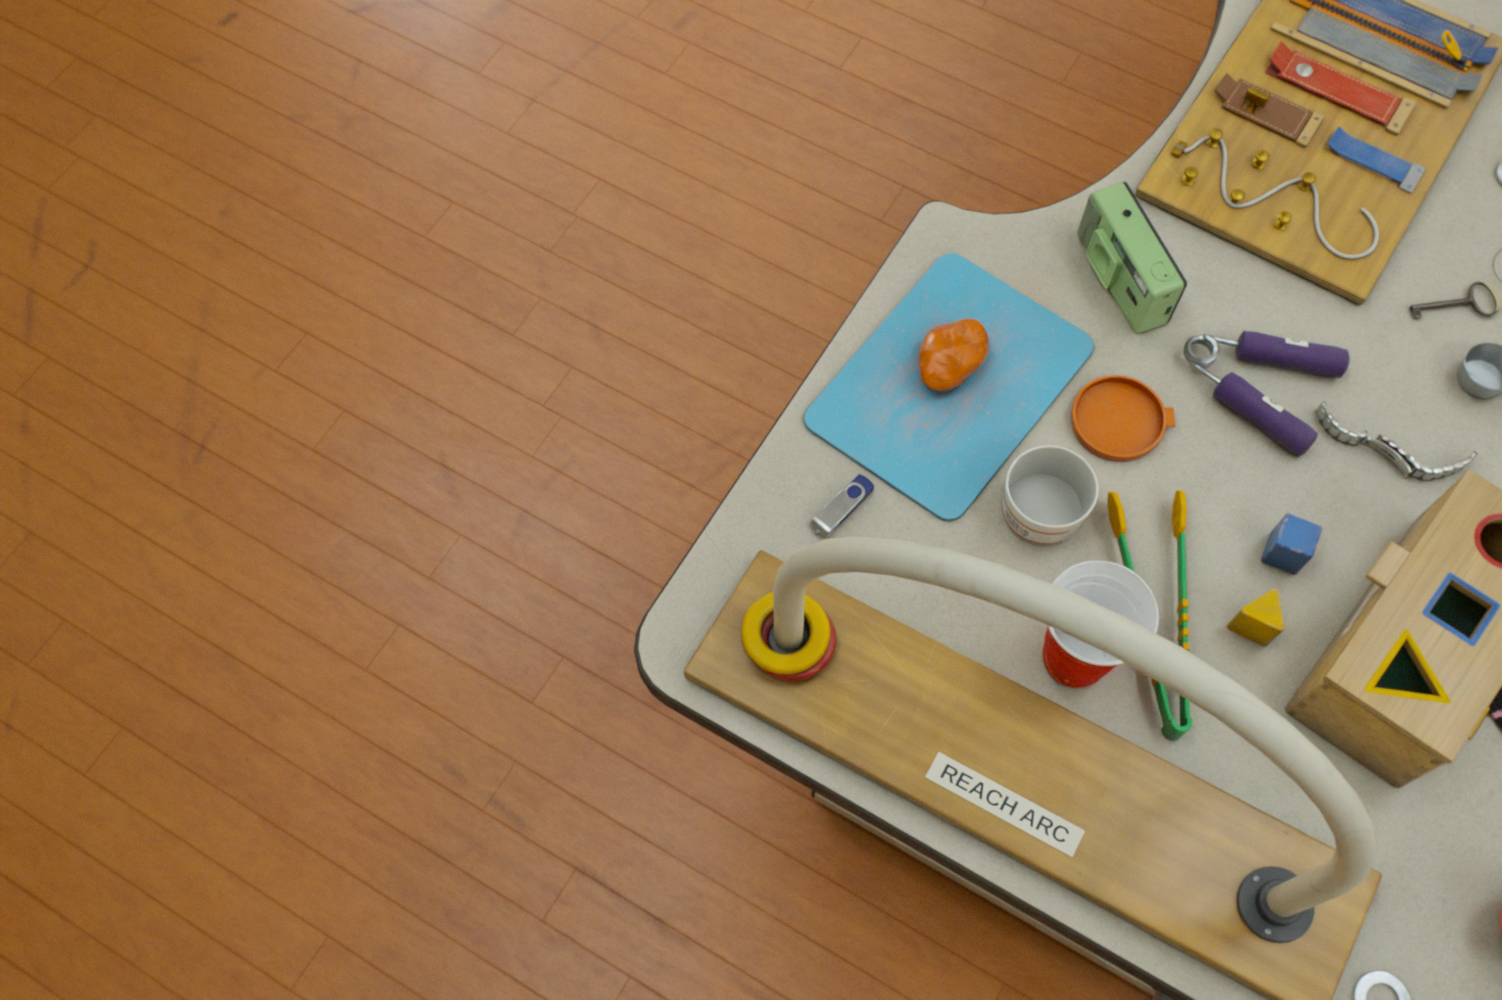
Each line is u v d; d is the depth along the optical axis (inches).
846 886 69.55
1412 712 38.66
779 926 68.83
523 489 78.20
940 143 87.12
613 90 89.01
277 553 76.85
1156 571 44.31
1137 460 45.83
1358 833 31.29
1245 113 50.36
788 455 46.04
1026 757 41.31
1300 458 45.79
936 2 91.53
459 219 85.30
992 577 30.28
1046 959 68.09
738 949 68.43
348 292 83.35
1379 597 40.02
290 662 74.40
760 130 87.66
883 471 45.55
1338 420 46.32
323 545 77.01
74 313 82.99
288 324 82.53
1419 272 48.51
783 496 45.46
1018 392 46.63
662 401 80.27
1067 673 41.30
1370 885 39.77
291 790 71.73
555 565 76.40
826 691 42.16
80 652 74.75
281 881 69.94
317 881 69.92
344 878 69.97
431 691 73.70
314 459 79.07
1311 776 29.87
